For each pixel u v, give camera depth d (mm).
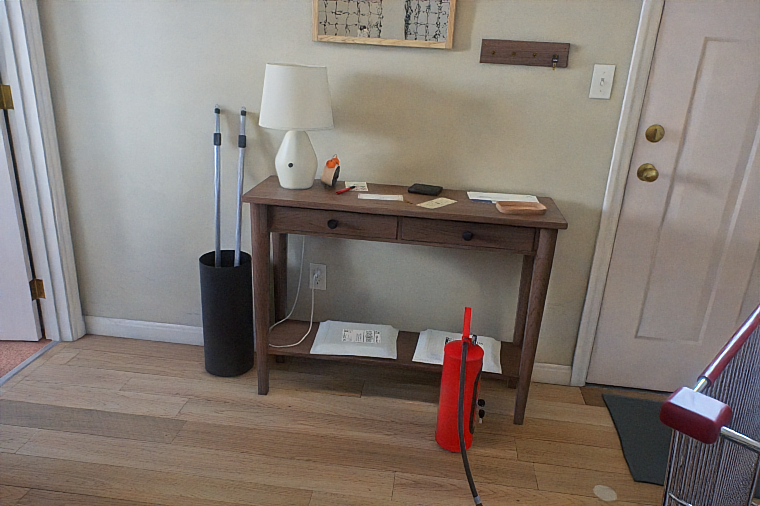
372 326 2313
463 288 2330
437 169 2179
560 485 1852
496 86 2055
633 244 2192
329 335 2221
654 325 2293
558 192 2156
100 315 2575
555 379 2405
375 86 2103
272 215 1975
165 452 1897
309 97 1894
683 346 2307
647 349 2329
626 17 1935
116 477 1782
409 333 2340
